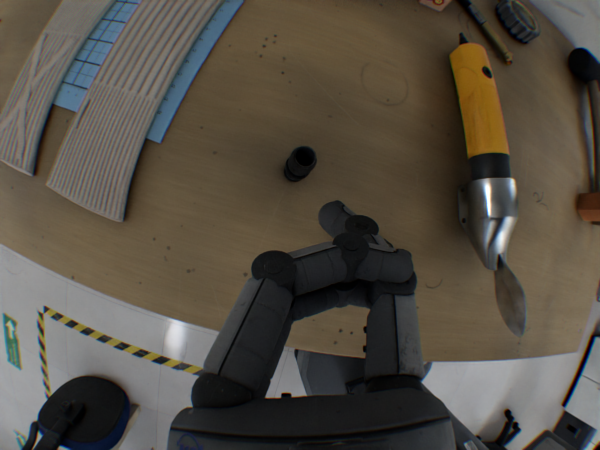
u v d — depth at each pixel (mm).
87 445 542
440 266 221
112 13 174
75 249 181
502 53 222
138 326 939
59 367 879
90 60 174
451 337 226
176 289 194
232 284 199
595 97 230
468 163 210
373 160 211
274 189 201
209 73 192
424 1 209
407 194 215
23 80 156
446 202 221
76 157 169
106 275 185
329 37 204
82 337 902
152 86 177
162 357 954
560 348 262
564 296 256
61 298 886
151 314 947
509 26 223
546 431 209
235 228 198
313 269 85
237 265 199
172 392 960
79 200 170
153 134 186
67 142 167
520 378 1231
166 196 191
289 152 202
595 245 269
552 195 245
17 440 795
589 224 263
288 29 199
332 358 790
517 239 235
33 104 159
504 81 231
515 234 235
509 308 167
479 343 232
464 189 210
